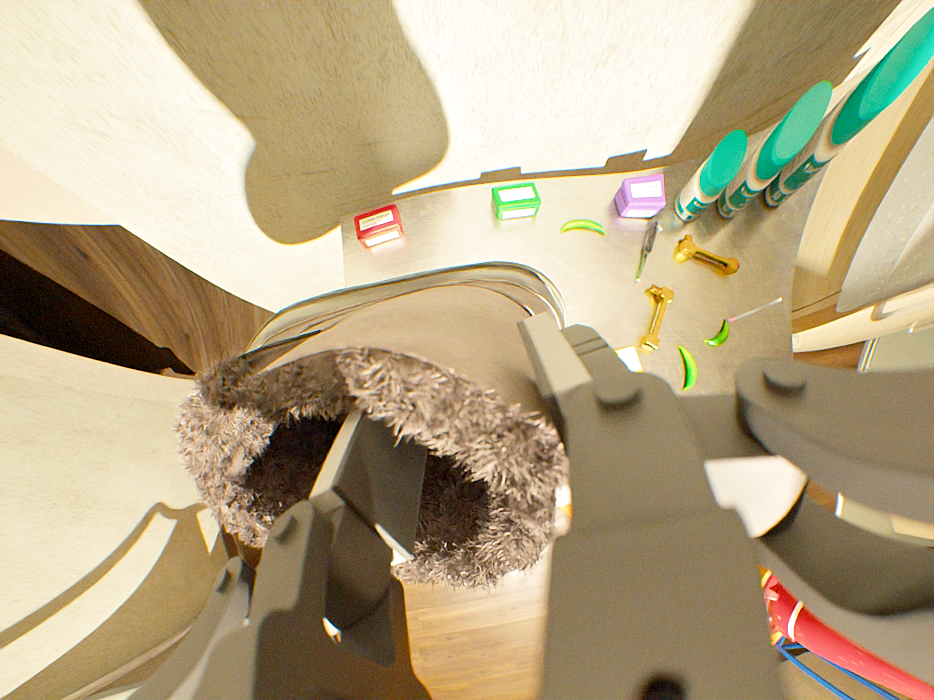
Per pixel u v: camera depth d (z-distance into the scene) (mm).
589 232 398
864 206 423
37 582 676
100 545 745
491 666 1598
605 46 280
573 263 412
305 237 416
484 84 275
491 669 1604
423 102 276
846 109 336
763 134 372
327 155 302
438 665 1581
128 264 1023
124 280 1034
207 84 266
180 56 258
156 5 246
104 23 255
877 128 425
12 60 278
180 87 269
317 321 131
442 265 405
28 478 695
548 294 147
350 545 52
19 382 728
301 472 147
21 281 1041
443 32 250
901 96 416
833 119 343
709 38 305
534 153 344
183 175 314
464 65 264
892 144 414
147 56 261
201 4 242
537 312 123
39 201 411
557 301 163
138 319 1065
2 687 648
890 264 395
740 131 321
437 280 149
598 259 411
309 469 150
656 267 415
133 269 1026
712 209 388
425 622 1512
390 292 156
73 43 265
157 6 246
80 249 1016
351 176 328
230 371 69
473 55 261
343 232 374
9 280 1041
